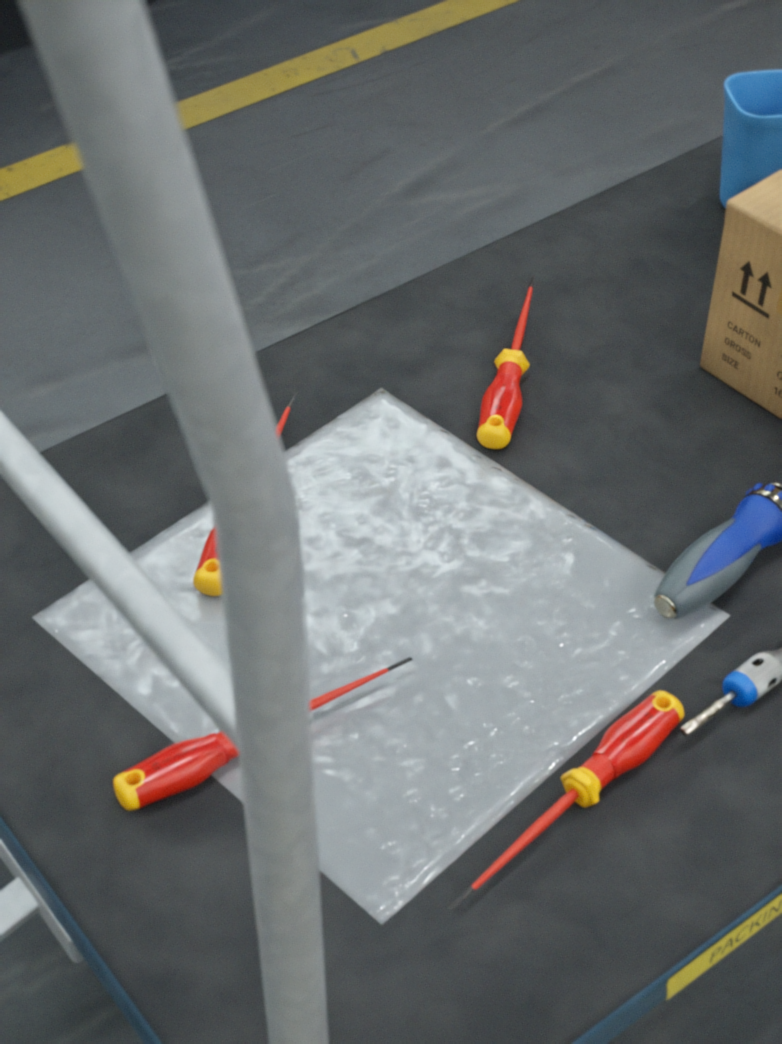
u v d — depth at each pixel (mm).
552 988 830
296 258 1591
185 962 839
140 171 363
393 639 991
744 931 873
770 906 876
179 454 1104
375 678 970
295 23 1909
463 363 1172
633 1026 1031
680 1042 1024
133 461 1099
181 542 1047
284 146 1728
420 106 1784
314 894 612
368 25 1906
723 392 1151
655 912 861
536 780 919
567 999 826
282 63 1844
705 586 986
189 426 434
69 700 957
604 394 1149
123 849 886
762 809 906
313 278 1569
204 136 1741
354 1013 820
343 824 898
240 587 484
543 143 1734
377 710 953
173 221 377
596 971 837
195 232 384
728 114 1250
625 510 1069
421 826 897
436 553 1041
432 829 896
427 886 871
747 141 1237
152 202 370
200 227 385
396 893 868
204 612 1005
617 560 1037
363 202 1657
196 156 1714
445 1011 821
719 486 1085
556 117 1770
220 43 1876
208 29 1898
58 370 1473
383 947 846
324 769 924
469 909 861
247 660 508
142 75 349
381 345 1186
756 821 901
